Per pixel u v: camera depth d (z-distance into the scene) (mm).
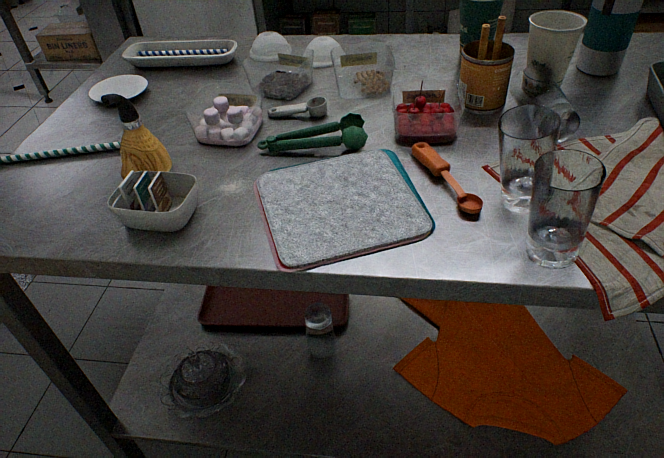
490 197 743
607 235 672
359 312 1375
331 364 1264
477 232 692
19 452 1420
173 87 1060
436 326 1327
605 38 932
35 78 2815
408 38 1164
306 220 719
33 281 1897
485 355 1231
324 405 1186
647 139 812
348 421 1154
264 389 1226
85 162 877
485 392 1180
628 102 908
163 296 1460
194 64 1118
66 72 3208
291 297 1425
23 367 1623
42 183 840
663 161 763
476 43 904
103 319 1744
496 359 1214
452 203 739
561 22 899
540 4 2689
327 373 1247
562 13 890
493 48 886
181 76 1095
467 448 1094
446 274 641
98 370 1597
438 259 661
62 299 1823
